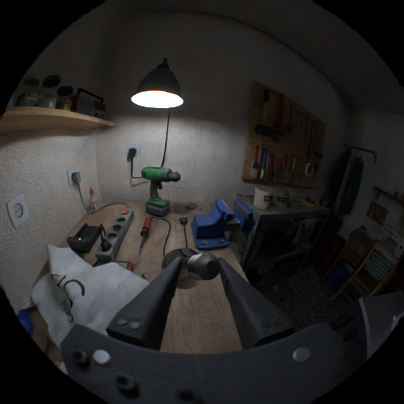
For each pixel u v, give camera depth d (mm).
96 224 434
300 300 910
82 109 262
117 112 504
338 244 982
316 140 784
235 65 522
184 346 149
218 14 263
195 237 457
